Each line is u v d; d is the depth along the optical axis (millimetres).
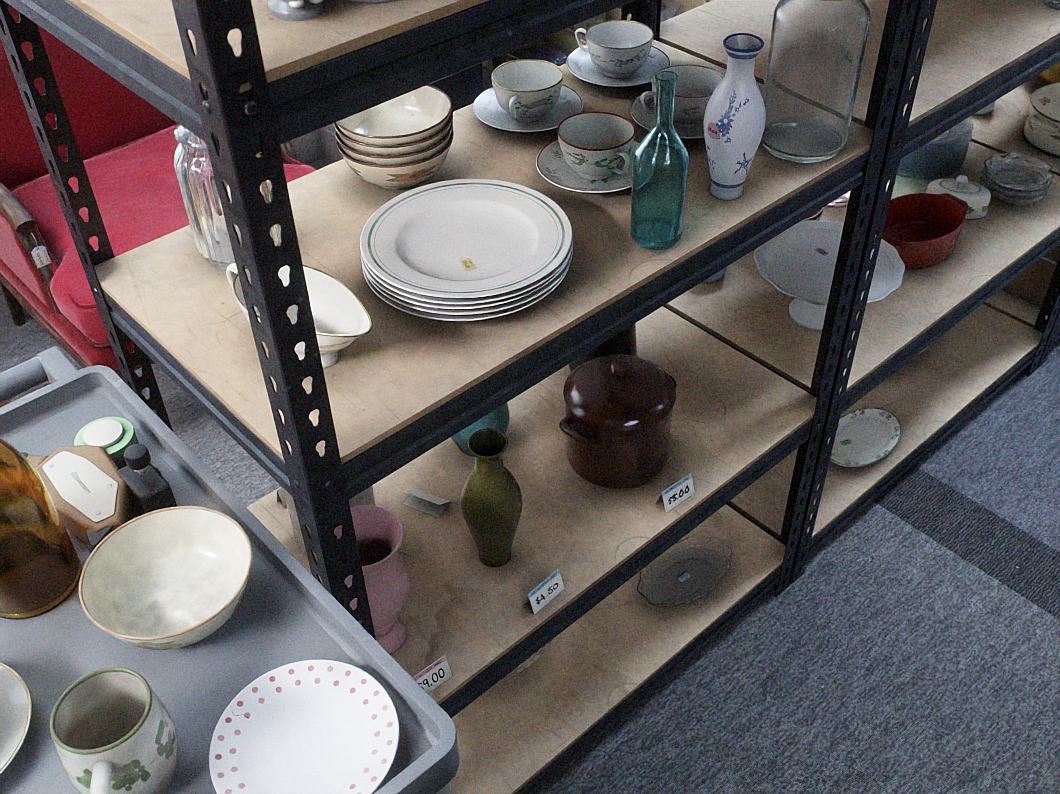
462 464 1671
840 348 1677
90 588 962
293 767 879
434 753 862
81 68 2376
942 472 2286
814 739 1833
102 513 1042
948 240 1994
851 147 1413
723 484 1635
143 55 806
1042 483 2257
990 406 2433
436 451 1693
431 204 1246
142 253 1262
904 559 2115
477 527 1442
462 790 1670
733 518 2069
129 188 2290
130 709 888
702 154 1406
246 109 753
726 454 1676
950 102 1520
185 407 2480
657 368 1601
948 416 2267
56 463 1094
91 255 1238
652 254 1242
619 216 1302
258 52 739
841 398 1783
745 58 1203
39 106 1115
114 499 1055
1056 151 2303
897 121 1433
